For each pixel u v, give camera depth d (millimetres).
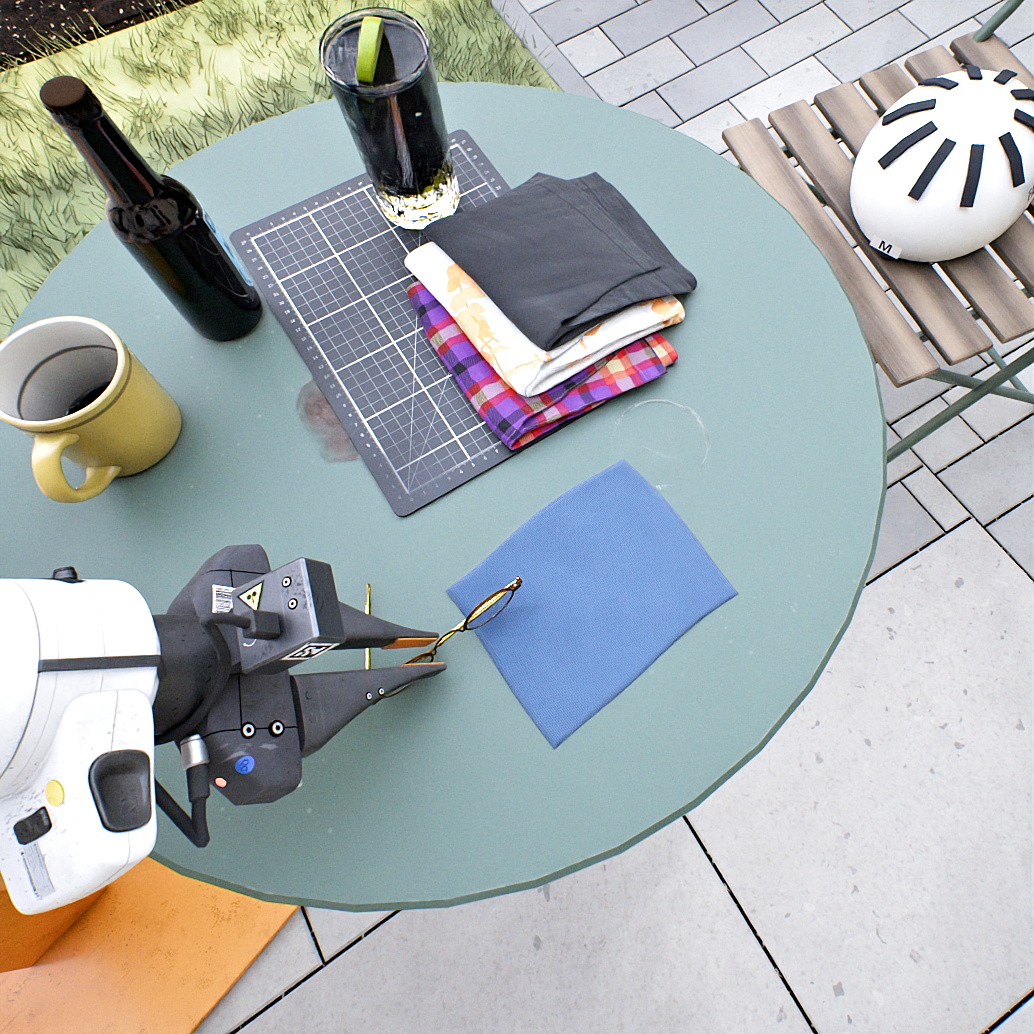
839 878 1189
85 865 381
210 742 453
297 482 675
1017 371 1163
